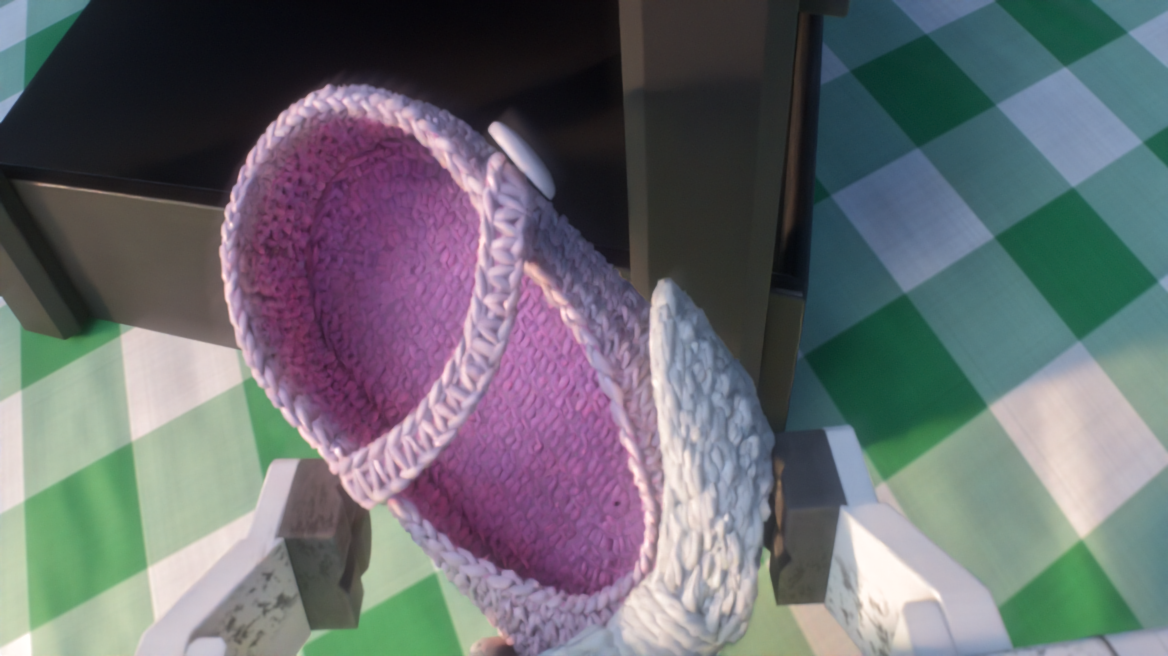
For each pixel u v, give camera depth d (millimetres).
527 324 160
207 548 238
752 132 149
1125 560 207
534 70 323
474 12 347
